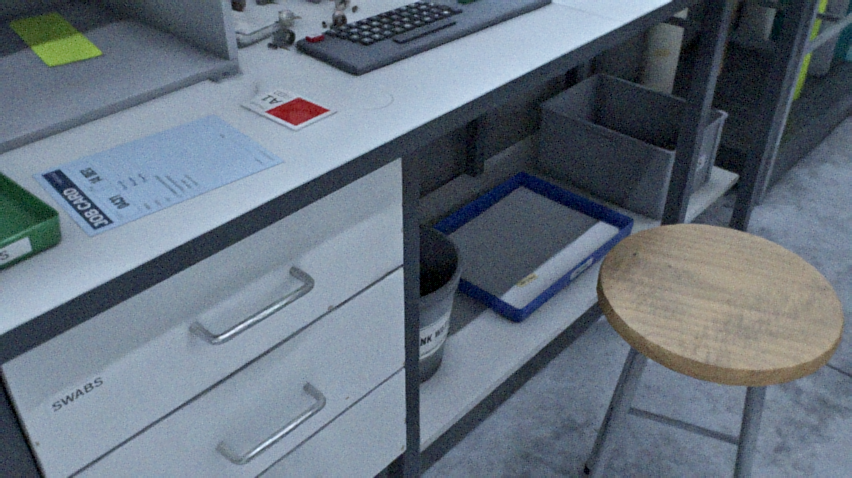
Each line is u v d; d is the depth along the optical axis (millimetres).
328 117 927
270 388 951
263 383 937
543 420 1735
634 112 2282
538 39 1125
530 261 1882
